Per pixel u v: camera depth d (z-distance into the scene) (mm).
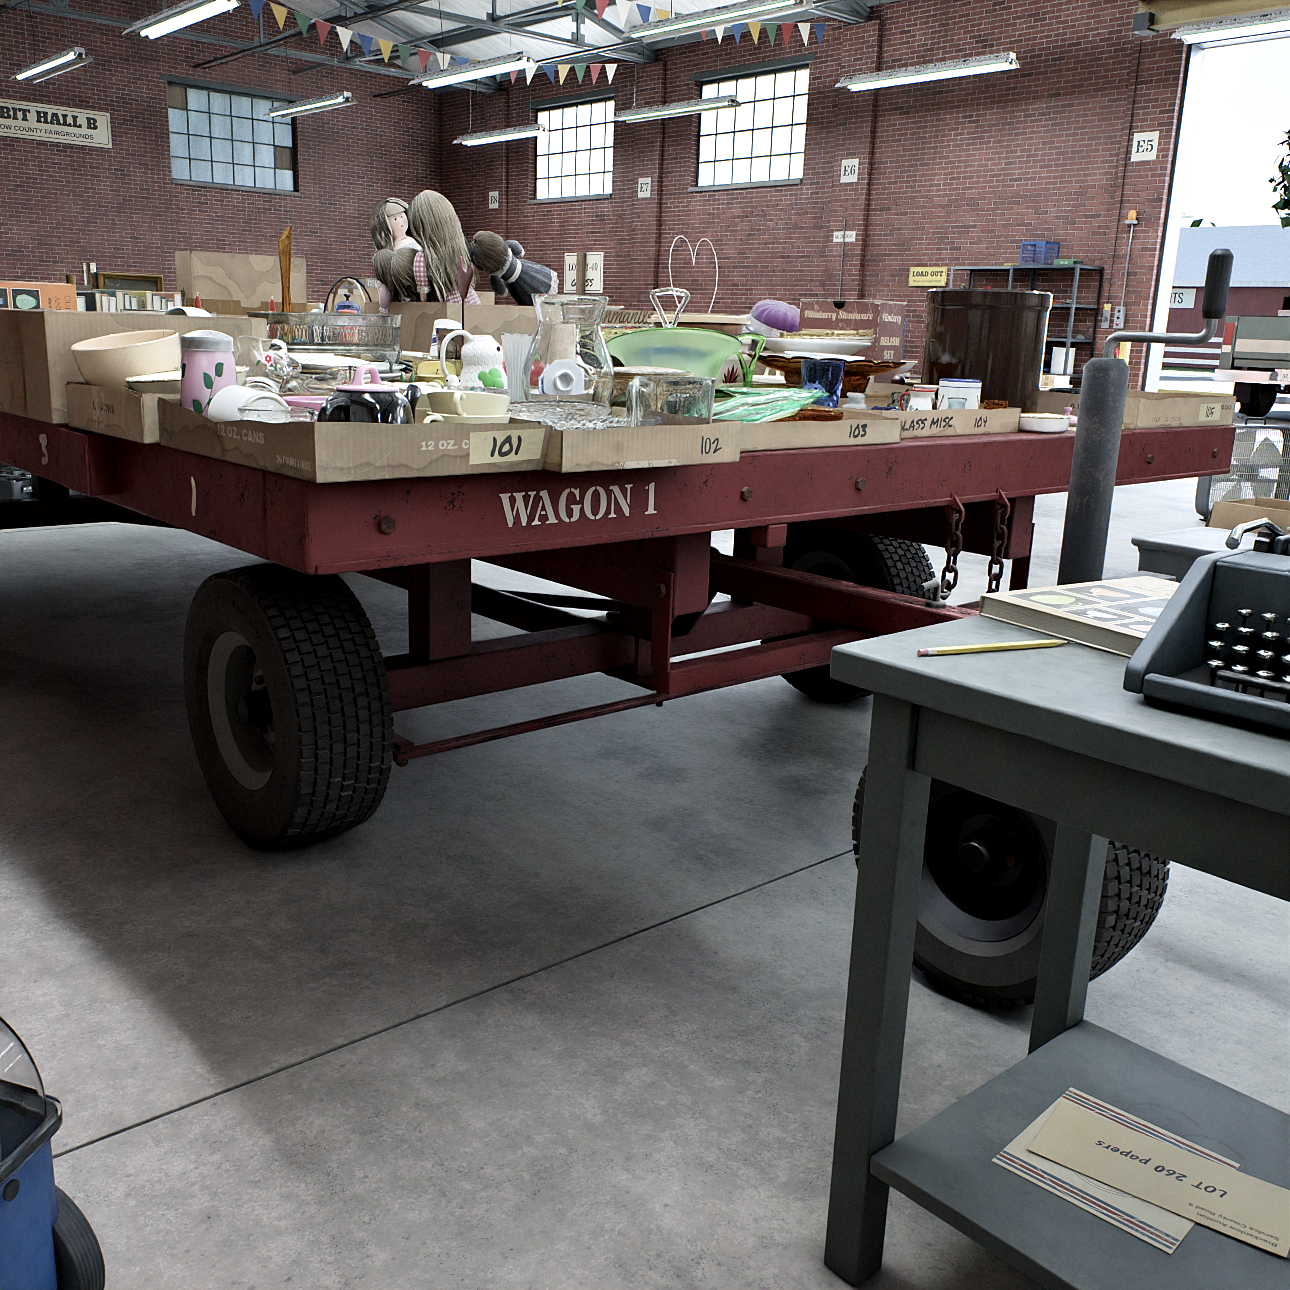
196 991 1801
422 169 24714
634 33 13075
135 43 20770
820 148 17820
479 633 3905
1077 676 1079
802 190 18171
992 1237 1146
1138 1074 1405
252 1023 1726
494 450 1420
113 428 1659
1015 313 2440
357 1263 1297
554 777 2698
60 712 3003
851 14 16684
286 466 1331
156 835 2326
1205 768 899
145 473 1690
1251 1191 1214
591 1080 1625
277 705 2073
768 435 1812
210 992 1800
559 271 22627
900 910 1190
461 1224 1359
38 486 4214
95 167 20770
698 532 1749
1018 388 2484
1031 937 1733
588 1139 1508
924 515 2629
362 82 23514
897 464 2022
